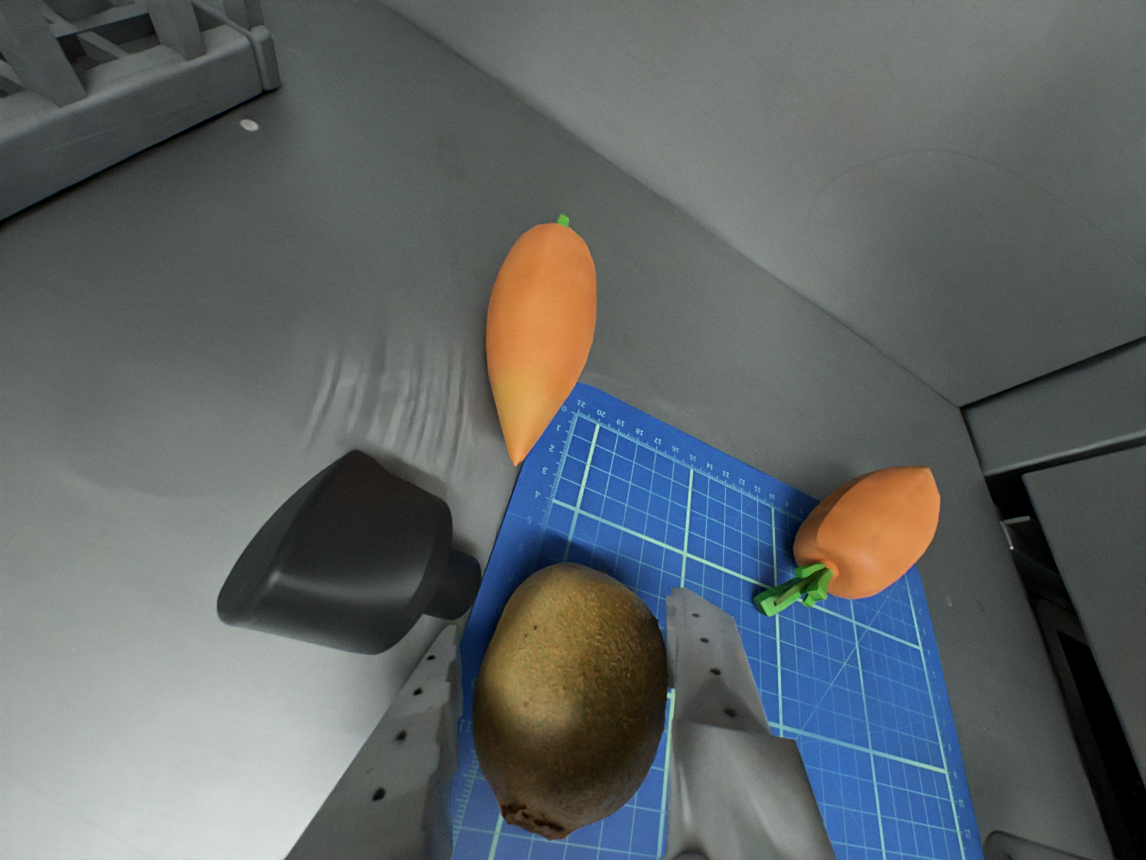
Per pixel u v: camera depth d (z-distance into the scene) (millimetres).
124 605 87
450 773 76
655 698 85
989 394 339
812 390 256
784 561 175
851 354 305
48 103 104
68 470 92
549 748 72
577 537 137
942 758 167
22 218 108
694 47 212
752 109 227
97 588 86
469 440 139
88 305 107
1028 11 172
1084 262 243
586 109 248
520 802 73
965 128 209
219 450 106
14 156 100
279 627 70
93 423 97
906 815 147
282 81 171
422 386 140
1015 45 181
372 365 135
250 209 139
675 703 70
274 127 159
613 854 103
